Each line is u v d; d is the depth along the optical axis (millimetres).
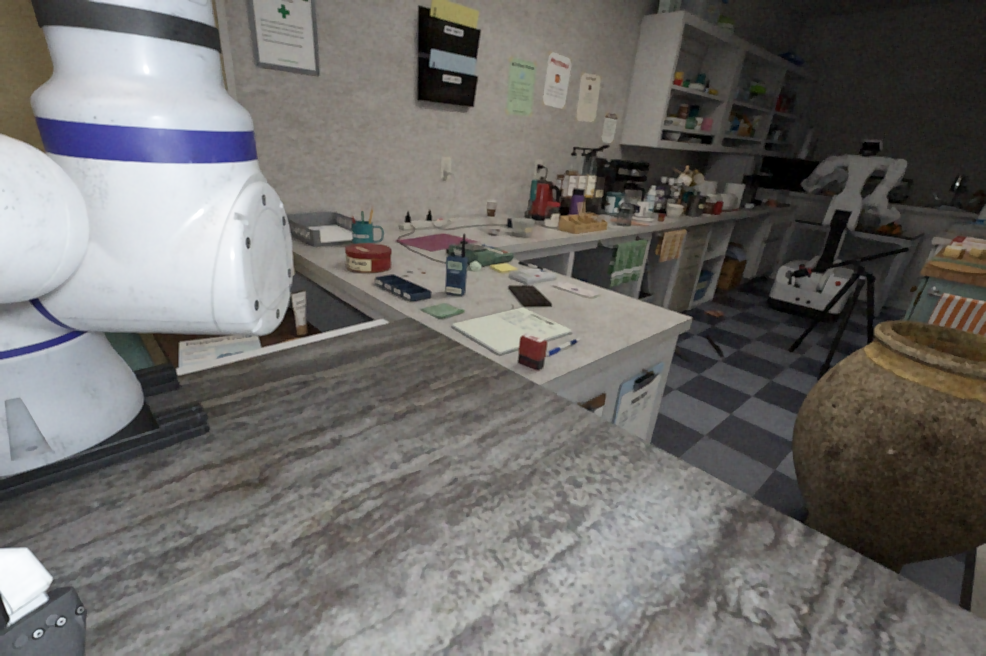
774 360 3073
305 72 1881
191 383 685
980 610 1450
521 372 970
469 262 1712
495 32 2428
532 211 2735
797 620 411
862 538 1427
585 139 3206
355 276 1485
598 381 1140
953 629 416
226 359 765
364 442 589
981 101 4169
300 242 1831
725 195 3784
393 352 828
